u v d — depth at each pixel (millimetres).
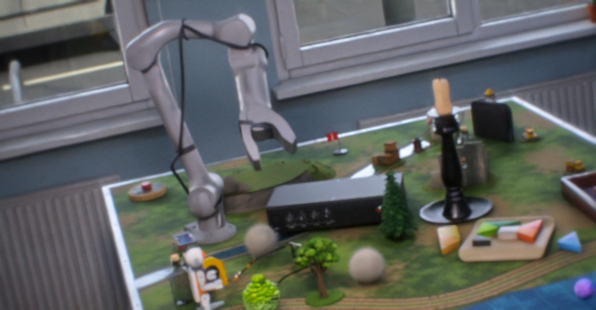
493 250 2437
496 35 4423
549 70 4444
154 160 4192
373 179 2811
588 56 4467
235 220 2928
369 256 2399
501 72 4403
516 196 2774
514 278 2336
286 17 4208
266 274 2563
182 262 2711
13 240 4093
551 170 2907
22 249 4114
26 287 4143
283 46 4222
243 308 2409
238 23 2654
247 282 2537
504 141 3181
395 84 4322
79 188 4107
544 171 2909
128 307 4244
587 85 4436
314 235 2743
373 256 2411
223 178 3008
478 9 4382
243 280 2551
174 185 3285
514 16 4452
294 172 3071
